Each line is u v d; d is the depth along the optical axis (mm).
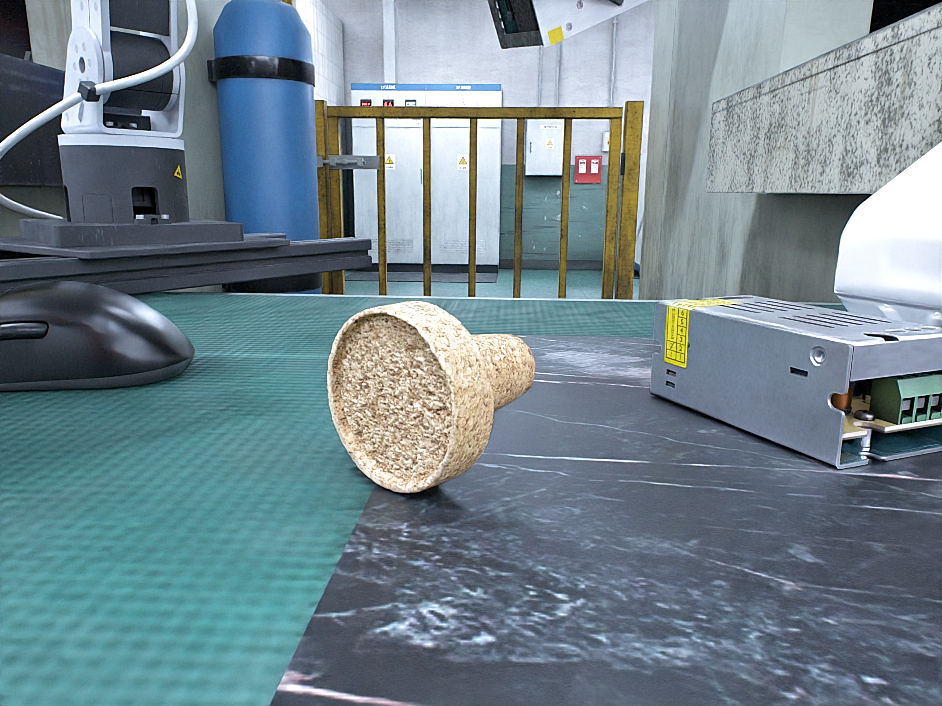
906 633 140
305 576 159
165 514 189
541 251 8752
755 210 1484
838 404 239
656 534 179
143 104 606
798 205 1266
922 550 173
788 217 1309
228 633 139
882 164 743
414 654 132
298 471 218
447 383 180
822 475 217
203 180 1861
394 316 189
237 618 144
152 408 280
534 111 2719
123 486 207
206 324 452
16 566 163
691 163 2015
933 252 318
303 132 1891
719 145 1318
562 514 189
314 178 1957
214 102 1923
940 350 229
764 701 121
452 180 8124
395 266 8393
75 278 535
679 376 282
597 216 8636
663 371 291
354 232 8817
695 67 1998
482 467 221
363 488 206
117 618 144
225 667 129
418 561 164
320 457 230
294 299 558
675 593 153
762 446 242
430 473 193
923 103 674
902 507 196
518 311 513
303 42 1859
